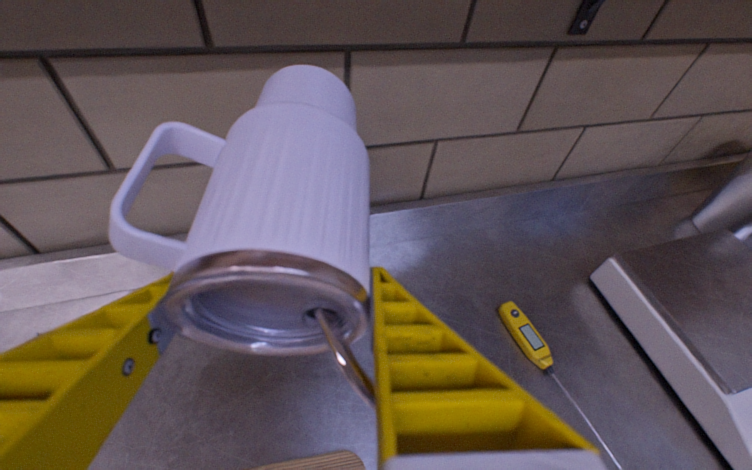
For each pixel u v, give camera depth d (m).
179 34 0.291
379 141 0.437
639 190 0.683
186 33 0.292
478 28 0.362
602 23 0.399
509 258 0.588
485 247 0.597
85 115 0.317
